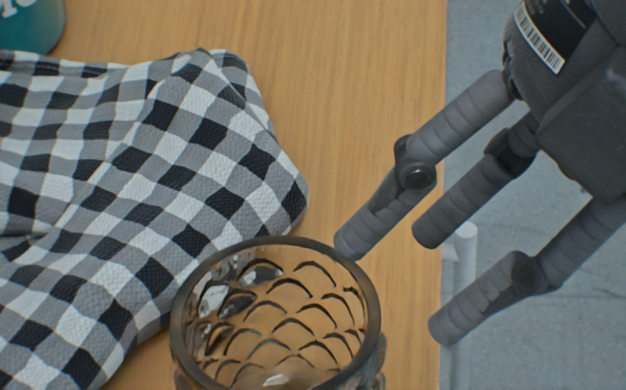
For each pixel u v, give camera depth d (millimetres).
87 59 826
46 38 818
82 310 666
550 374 1779
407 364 692
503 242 1905
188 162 724
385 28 832
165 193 715
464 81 2085
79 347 661
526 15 525
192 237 698
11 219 729
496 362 1792
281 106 798
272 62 819
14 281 688
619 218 540
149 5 851
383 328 705
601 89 477
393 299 716
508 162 602
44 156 749
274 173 722
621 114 478
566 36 506
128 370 696
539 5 521
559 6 511
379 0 846
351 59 818
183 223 701
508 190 1959
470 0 2187
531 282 559
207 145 726
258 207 715
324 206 753
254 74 813
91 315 665
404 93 800
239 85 779
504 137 601
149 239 692
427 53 818
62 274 681
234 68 790
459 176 1977
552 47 510
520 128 596
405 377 688
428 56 817
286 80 810
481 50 2122
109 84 788
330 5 845
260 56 822
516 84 521
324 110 795
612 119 480
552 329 1819
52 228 728
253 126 733
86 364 660
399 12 839
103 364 665
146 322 688
